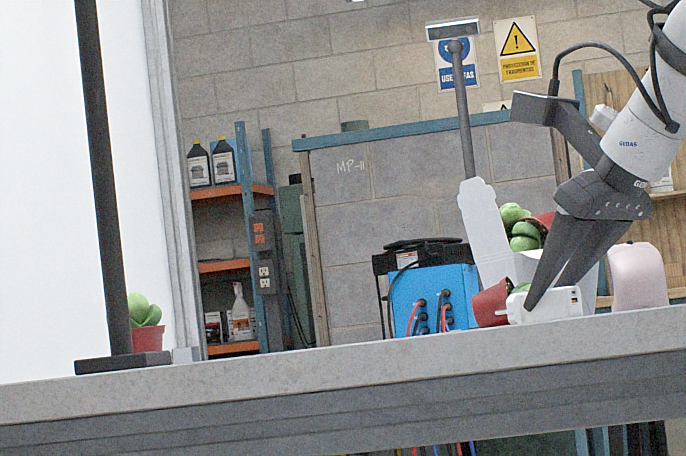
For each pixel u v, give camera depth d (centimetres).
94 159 158.2
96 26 159.1
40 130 301.3
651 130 207.1
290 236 922.4
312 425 152.0
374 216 665.3
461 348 147.2
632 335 144.1
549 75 949.9
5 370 278.2
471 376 147.9
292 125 979.9
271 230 694.5
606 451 618.4
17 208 289.4
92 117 158.3
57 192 304.8
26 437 156.7
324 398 150.7
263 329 933.6
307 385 150.0
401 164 663.6
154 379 153.1
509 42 954.6
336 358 149.5
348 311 666.5
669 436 881.7
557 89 219.6
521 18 953.5
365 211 666.1
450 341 147.4
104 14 334.1
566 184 209.2
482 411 148.8
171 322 347.3
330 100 975.6
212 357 986.3
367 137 666.1
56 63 310.8
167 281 348.0
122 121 336.2
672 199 661.0
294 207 924.4
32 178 296.1
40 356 290.7
